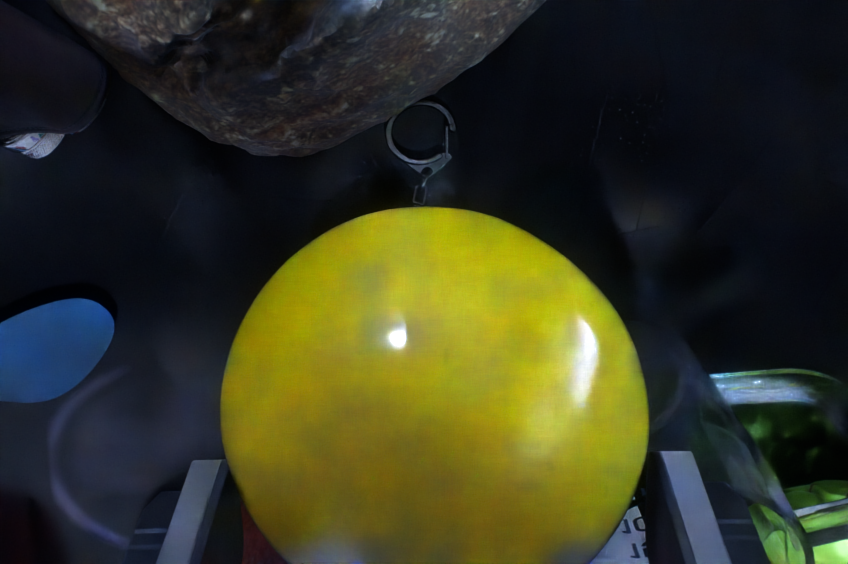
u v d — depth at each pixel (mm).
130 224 392
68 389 417
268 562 415
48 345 401
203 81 296
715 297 432
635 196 405
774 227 418
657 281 426
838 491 458
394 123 381
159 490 455
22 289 401
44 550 465
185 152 379
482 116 383
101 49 302
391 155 387
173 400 433
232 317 416
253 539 427
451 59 297
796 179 408
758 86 387
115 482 451
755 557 183
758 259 425
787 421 468
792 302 437
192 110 310
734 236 418
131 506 458
